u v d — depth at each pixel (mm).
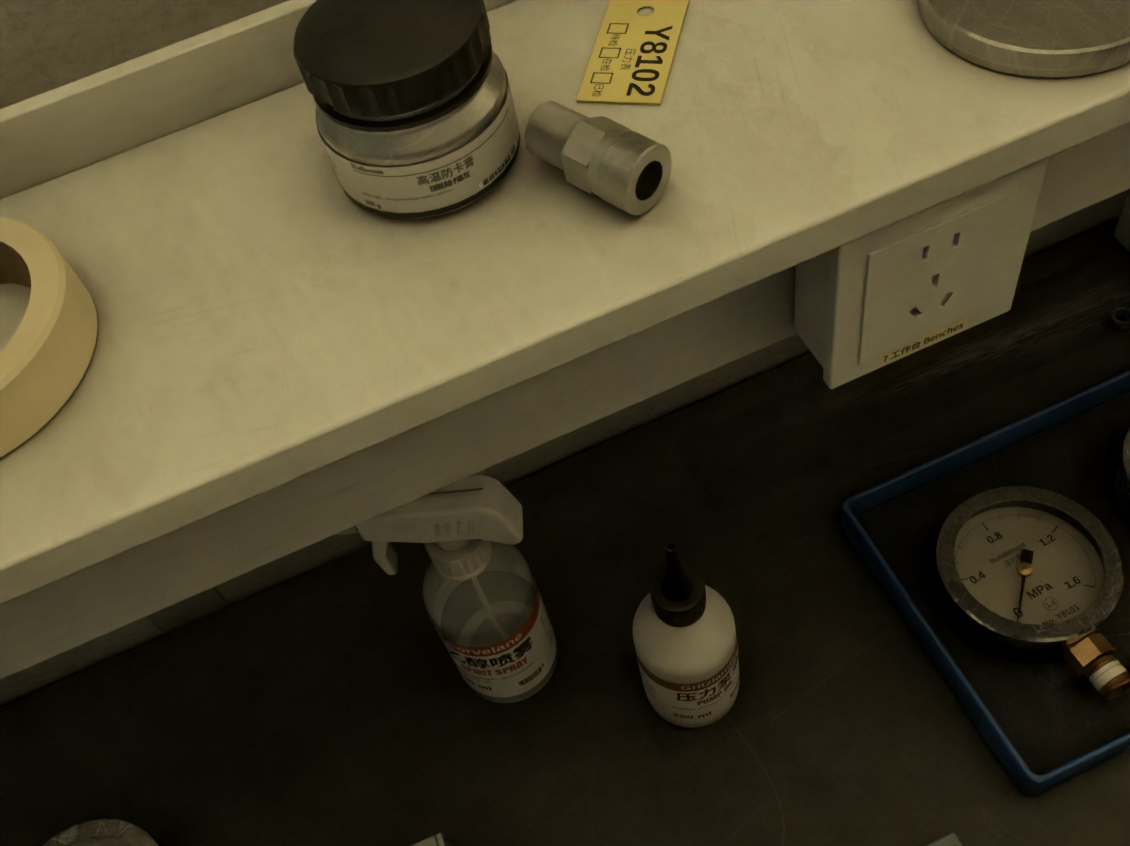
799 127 403
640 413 851
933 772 680
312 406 363
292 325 385
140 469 359
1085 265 879
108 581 436
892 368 851
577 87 434
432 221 404
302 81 462
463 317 375
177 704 780
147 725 774
